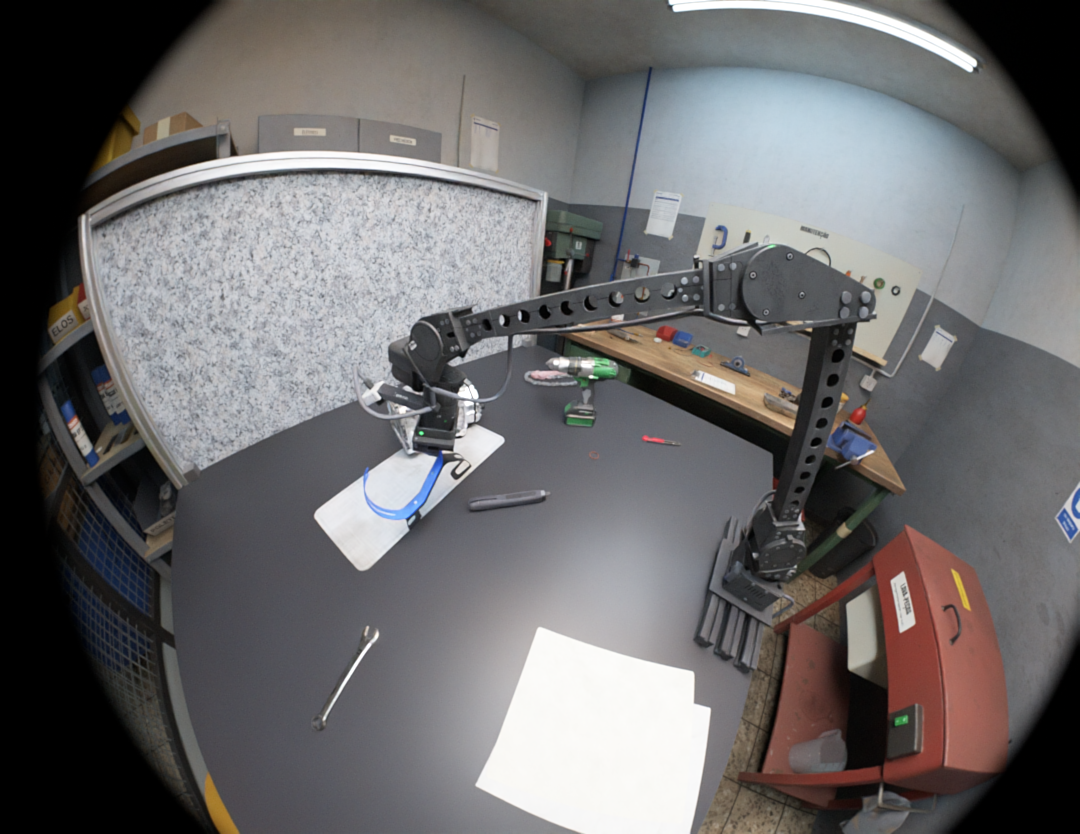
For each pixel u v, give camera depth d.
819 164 0.962
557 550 0.502
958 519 0.609
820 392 0.235
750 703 0.801
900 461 1.179
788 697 0.708
